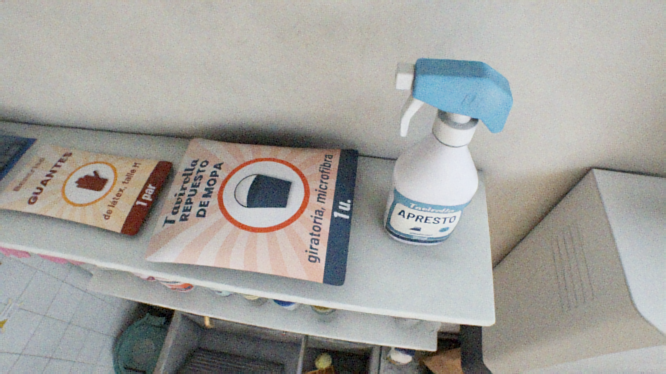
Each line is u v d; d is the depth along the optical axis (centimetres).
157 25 35.3
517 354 58.3
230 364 156.0
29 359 124.4
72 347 144.4
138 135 52.0
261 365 158.1
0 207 43.5
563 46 30.7
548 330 48.9
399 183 33.3
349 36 33.9
